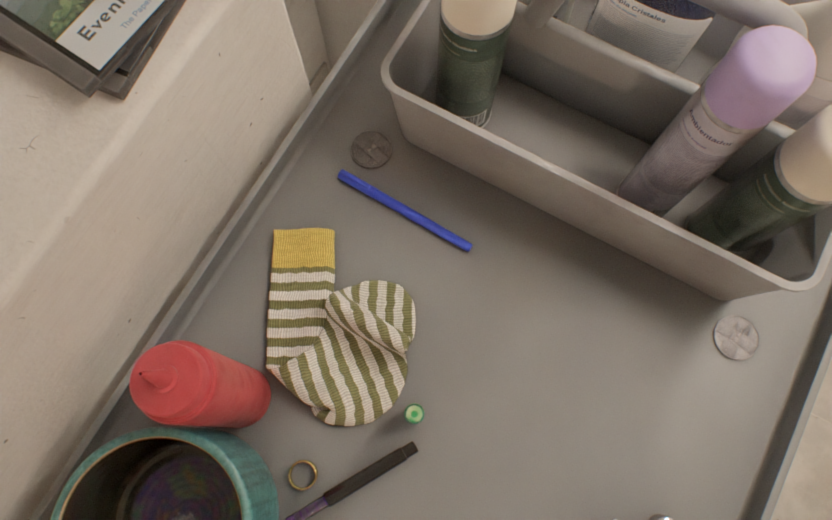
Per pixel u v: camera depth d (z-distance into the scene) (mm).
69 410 527
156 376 364
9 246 399
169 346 391
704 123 423
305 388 534
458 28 460
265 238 589
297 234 579
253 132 584
